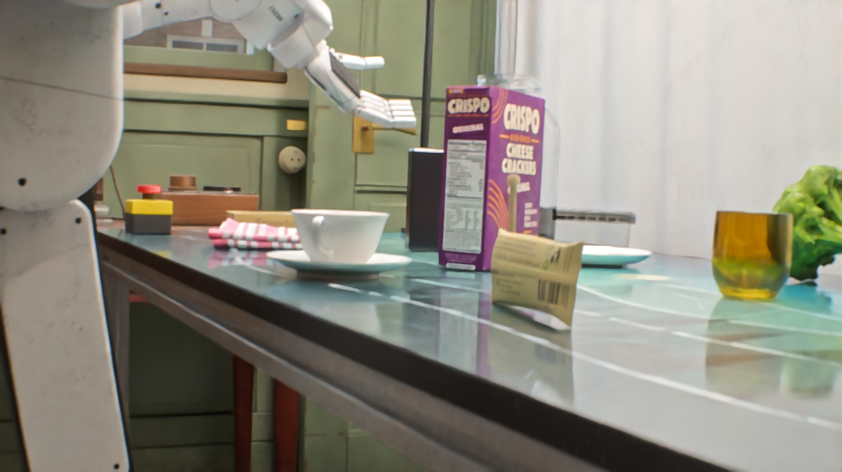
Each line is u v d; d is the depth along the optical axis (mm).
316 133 2408
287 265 993
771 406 465
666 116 1655
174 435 2604
